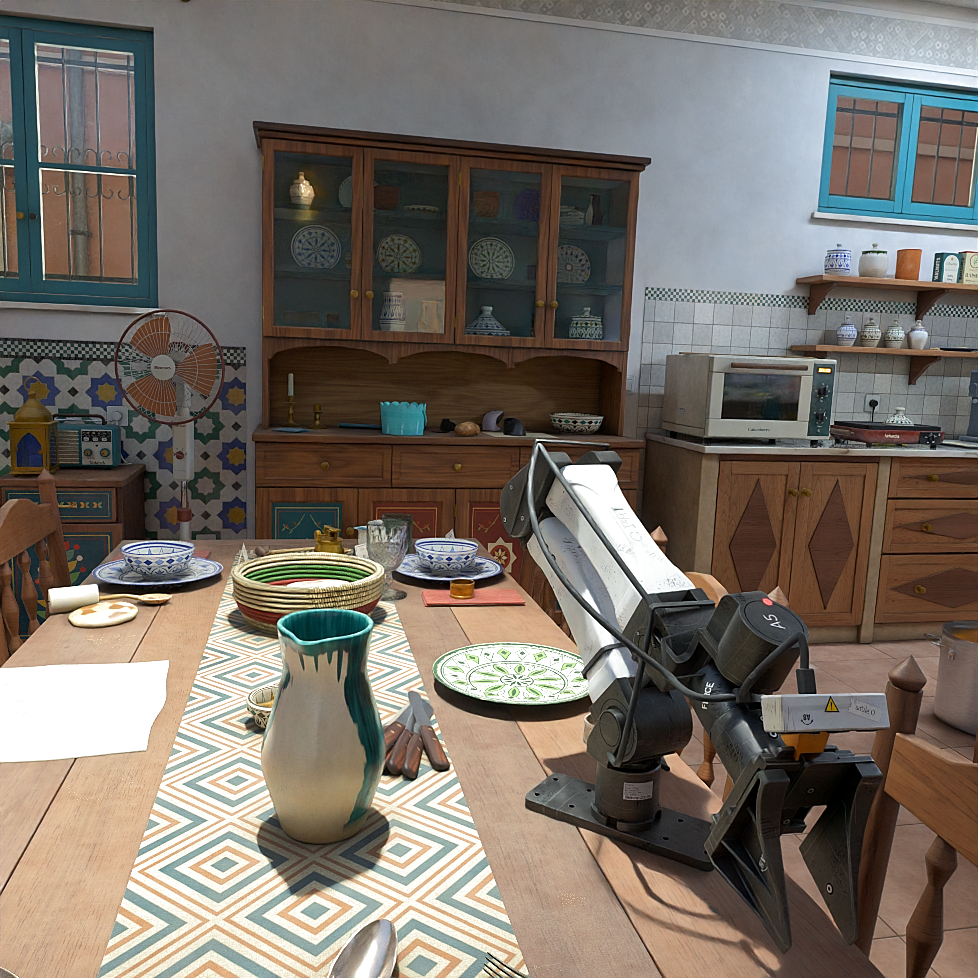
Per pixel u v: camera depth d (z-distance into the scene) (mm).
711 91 3945
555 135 3828
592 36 3796
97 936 667
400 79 3656
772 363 3615
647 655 724
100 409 3603
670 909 727
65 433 3379
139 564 1623
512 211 3831
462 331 3561
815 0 3983
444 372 3872
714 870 786
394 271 3475
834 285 4013
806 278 4088
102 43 3452
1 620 1478
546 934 690
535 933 691
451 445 3476
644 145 3918
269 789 797
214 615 1483
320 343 3471
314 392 3766
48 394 3552
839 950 684
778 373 3628
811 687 610
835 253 4035
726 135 3991
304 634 837
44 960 639
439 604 1584
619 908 726
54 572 1830
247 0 3488
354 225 3408
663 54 3873
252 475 3776
